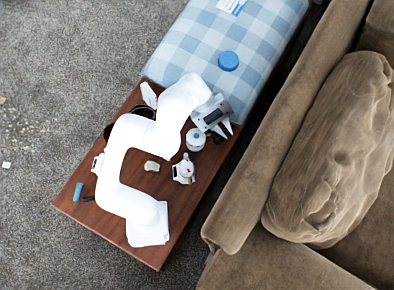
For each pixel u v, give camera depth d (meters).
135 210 1.046
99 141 1.398
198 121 1.249
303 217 1.036
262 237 1.138
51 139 1.939
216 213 1.039
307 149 1.101
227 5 1.412
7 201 1.836
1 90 2.011
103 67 2.085
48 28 2.144
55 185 1.871
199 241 1.816
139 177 1.362
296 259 1.120
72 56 2.097
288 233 1.051
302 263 1.116
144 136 0.993
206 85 1.202
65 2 2.203
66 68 2.076
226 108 1.241
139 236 1.224
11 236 1.784
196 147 1.323
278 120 1.120
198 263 1.781
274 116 1.124
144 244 1.251
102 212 1.317
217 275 1.100
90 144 1.945
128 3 2.220
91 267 1.752
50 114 1.987
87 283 1.731
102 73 2.068
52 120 1.971
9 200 1.835
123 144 1.016
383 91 1.142
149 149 1.007
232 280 1.093
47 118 1.972
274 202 1.083
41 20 2.164
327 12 1.266
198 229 1.828
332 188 1.071
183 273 1.763
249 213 1.065
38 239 1.783
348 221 1.204
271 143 1.105
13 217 1.809
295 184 1.065
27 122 1.957
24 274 1.729
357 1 1.281
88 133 1.957
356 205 1.208
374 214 1.407
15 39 2.112
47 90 2.024
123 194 1.056
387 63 1.191
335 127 1.114
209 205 1.873
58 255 1.762
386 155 1.244
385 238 1.377
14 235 1.784
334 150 1.112
